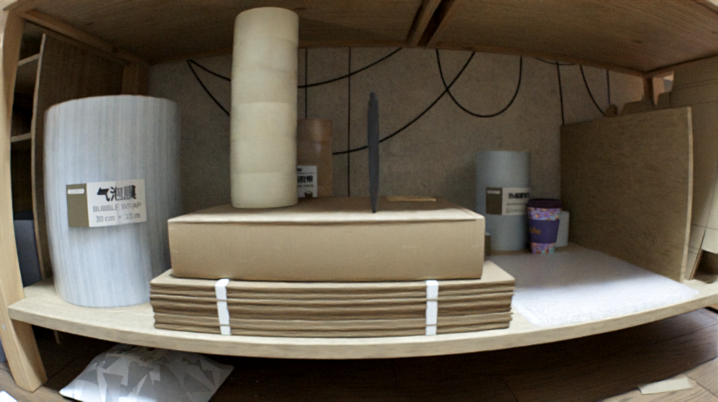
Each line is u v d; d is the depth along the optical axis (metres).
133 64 0.826
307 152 0.825
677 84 0.625
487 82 0.984
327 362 0.673
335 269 0.423
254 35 0.496
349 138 0.957
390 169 0.998
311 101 0.968
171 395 0.452
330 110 0.973
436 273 0.425
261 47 0.499
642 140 0.608
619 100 1.007
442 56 0.971
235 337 0.410
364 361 0.679
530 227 0.795
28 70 0.568
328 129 0.847
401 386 0.589
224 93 0.953
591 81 0.997
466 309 0.426
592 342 0.679
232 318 0.414
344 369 0.648
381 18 0.721
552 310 0.474
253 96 0.506
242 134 0.515
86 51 0.684
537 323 0.437
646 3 0.479
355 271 0.424
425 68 0.972
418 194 1.009
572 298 0.512
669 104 0.652
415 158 0.998
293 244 0.419
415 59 0.968
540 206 0.760
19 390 0.390
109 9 0.495
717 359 0.485
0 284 0.377
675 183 0.521
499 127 0.999
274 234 0.418
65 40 0.544
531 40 0.802
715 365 0.468
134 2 0.498
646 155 0.600
